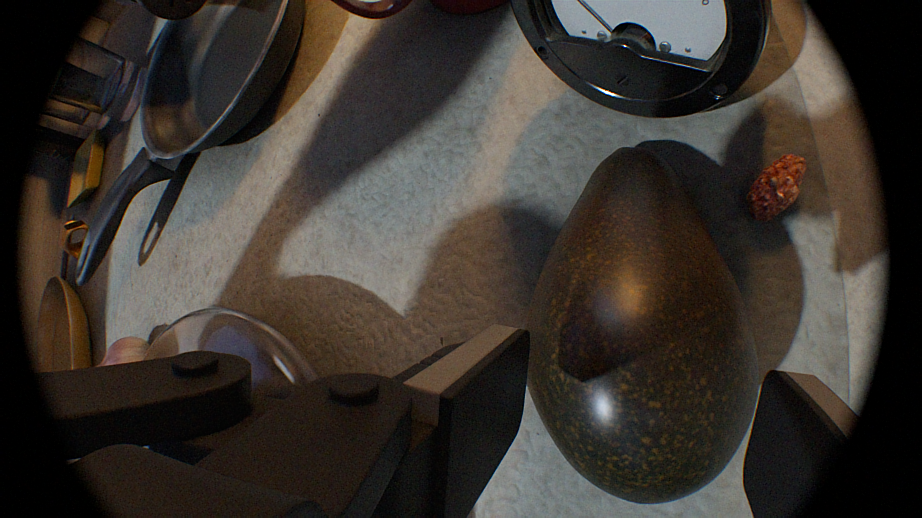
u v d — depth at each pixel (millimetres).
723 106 137
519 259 166
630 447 79
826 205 117
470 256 177
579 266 99
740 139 133
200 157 304
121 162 395
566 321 92
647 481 80
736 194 131
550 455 149
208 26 324
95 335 373
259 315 240
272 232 245
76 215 462
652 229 99
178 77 324
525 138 173
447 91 196
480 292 173
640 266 91
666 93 128
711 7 100
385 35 223
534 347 101
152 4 236
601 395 82
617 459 81
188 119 314
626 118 153
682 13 108
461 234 181
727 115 136
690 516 123
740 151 132
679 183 117
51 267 494
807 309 116
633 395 78
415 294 188
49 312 442
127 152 390
